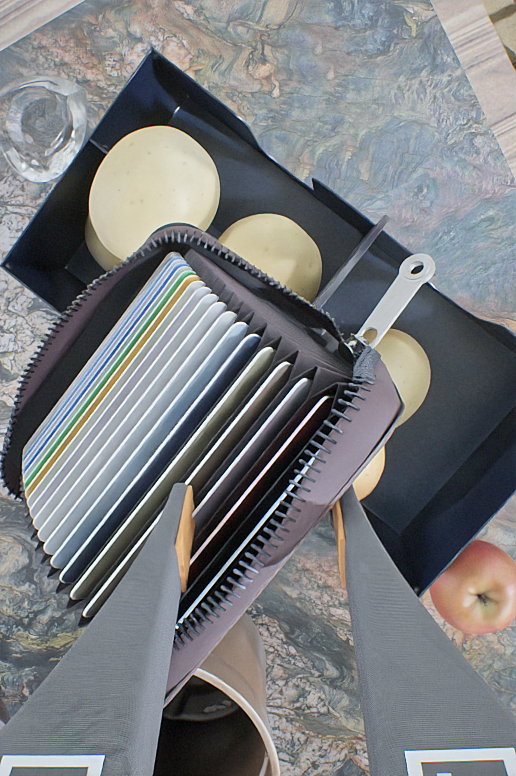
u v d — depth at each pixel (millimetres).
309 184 592
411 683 127
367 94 578
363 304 598
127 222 431
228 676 508
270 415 193
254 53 584
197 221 446
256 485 187
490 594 557
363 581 152
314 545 631
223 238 462
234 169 595
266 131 590
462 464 605
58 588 210
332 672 644
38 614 669
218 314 205
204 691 656
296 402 191
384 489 616
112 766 117
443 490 602
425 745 116
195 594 229
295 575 636
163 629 149
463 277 588
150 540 170
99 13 593
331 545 629
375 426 169
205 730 648
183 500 185
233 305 205
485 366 593
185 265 229
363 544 163
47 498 224
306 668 646
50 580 663
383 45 572
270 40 581
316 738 654
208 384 195
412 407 551
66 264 621
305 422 181
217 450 191
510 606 556
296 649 645
